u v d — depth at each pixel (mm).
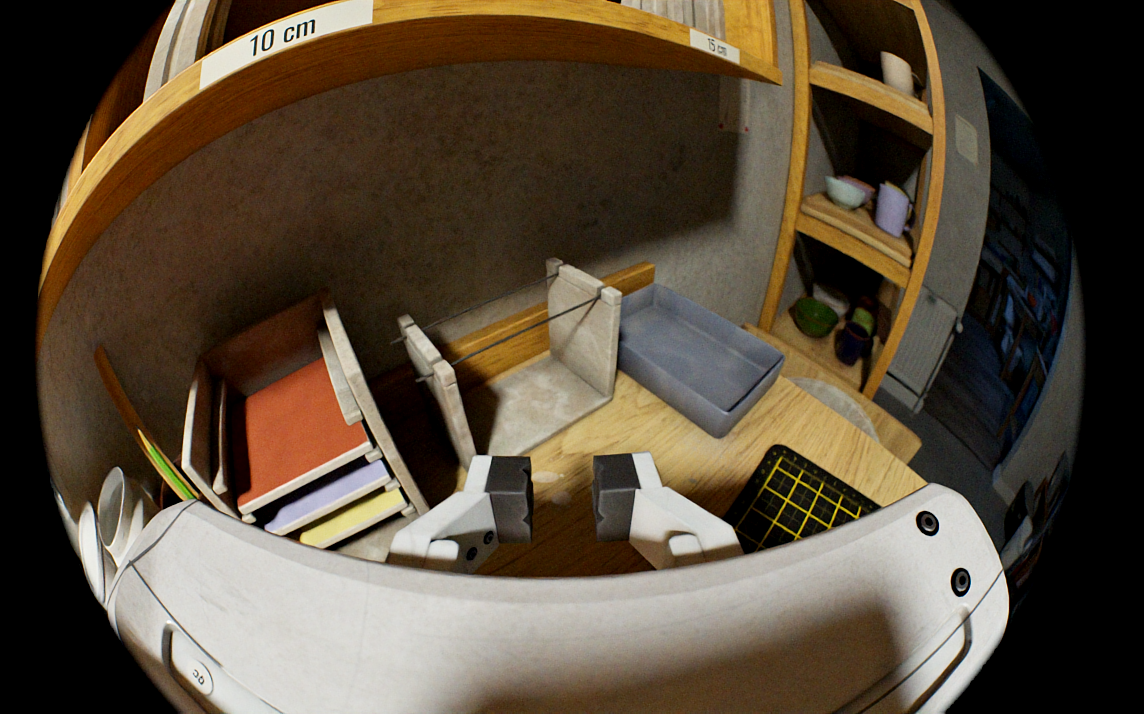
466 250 327
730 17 197
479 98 256
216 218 165
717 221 564
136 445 147
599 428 343
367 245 266
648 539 81
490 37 132
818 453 299
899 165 997
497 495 84
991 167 1202
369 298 289
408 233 284
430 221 291
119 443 125
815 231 681
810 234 695
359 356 306
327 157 208
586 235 408
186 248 154
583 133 336
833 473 278
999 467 745
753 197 610
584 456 319
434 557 62
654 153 407
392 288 299
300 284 241
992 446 952
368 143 223
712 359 408
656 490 82
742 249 669
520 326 388
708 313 427
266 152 171
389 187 253
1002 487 656
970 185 644
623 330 452
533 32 129
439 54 161
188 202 139
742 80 433
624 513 86
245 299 211
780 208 716
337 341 177
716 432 319
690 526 69
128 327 124
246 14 76
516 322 385
